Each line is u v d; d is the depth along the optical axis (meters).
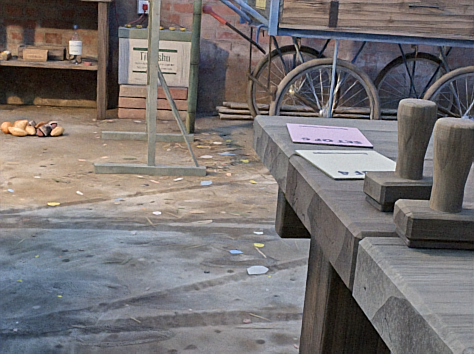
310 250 0.653
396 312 0.289
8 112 4.540
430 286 0.284
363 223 0.358
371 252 0.323
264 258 2.354
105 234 2.477
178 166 3.327
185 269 2.218
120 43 4.552
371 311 0.318
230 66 4.991
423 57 4.289
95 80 4.873
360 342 0.617
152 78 3.175
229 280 2.158
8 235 2.398
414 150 0.378
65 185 3.026
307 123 0.628
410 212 0.324
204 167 3.343
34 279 2.065
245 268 2.260
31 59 4.410
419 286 0.283
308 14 3.249
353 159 0.491
